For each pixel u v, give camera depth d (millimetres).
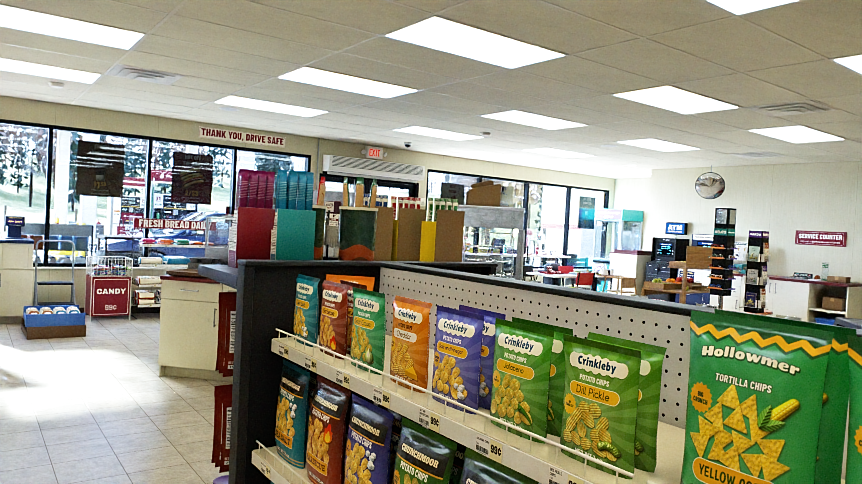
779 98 5554
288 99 6879
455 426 1036
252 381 1693
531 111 6821
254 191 1898
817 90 5188
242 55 5078
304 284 1614
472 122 7750
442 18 3891
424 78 5548
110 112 8255
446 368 1117
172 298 5323
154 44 4876
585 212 13989
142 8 4008
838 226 9377
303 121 8394
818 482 695
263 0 3752
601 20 3785
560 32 4058
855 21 3550
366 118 7877
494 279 1448
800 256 9796
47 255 7937
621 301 1166
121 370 5511
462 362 1090
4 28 4631
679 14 3607
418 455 1139
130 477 3323
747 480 687
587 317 1231
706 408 734
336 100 6791
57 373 5292
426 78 5544
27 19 4365
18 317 7389
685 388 1060
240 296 1630
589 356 878
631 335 1214
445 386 1118
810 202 9700
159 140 8649
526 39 4248
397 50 4692
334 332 1460
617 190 14341
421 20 3951
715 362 734
